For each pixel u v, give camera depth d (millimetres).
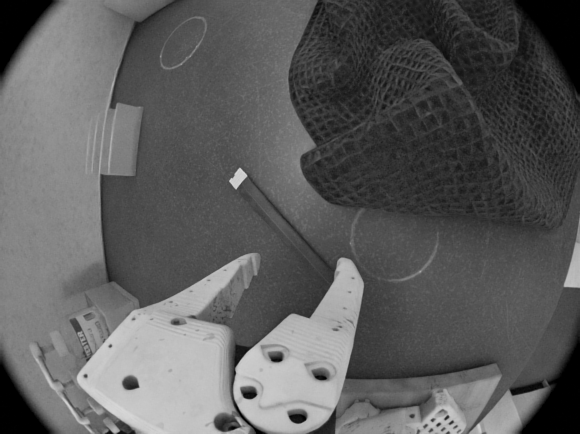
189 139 156
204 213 158
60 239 173
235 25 130
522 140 71
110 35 159
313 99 115
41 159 135
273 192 136
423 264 108
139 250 198
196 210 160
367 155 78
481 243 93
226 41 135
